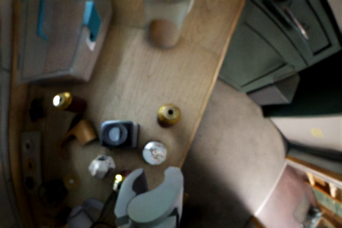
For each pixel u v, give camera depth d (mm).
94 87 187
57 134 271
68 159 329
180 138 287
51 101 190
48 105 196
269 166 933
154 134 285
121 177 288
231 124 772
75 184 371
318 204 922
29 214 450
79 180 378
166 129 274
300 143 461
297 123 306
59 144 267
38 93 154
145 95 213
